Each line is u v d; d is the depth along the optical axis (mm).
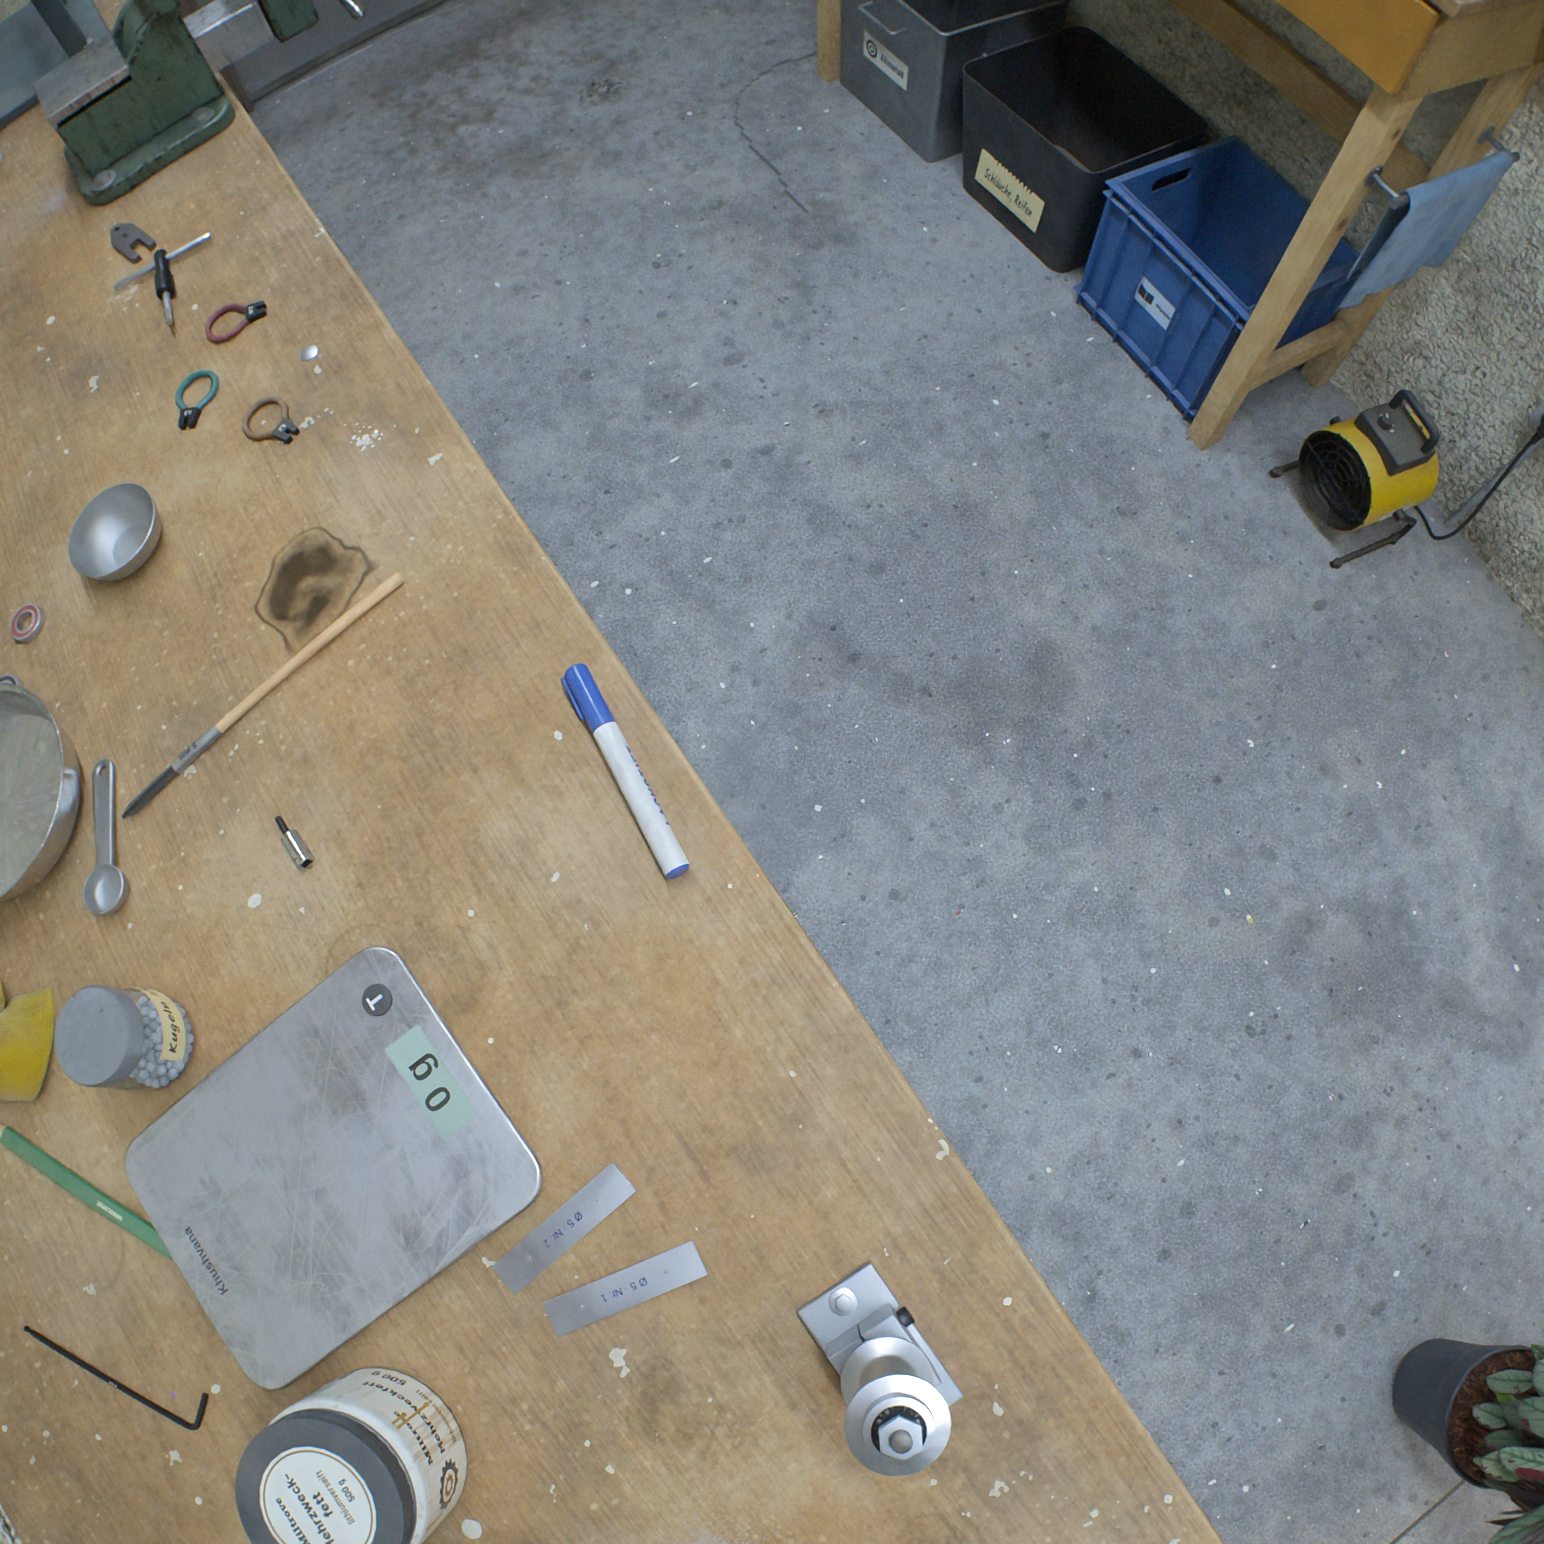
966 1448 504
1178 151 1402
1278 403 1592
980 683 1508
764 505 1551
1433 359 1374
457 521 579
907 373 1590
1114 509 1554
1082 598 1530
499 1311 513
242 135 638
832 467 1562
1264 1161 1407
